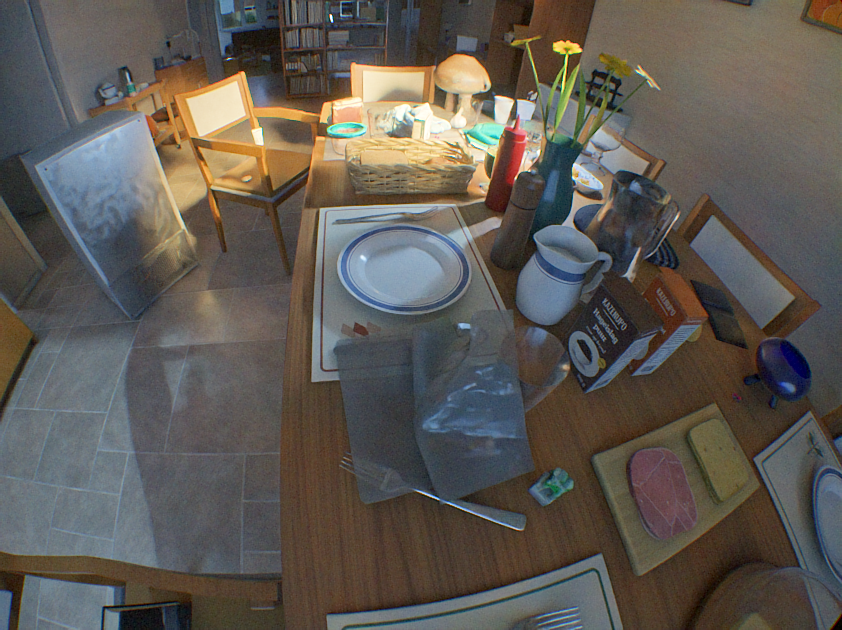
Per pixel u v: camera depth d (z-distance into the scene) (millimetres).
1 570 186
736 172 1078
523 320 477
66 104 1510
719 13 867
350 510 292
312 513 286
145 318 1330
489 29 3283
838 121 546
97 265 1041
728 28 860
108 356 1166
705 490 287
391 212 636
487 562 263
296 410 360
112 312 1332
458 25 4201
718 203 1214
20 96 1267
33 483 732
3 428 823
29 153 772
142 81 2397
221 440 1014
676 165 1429
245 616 384
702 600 207
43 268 1476
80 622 493
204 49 4005
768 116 839
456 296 465
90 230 962
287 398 369
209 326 1338
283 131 2998
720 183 1180
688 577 231
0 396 849
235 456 985
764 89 814
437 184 686
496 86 2562
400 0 8029
